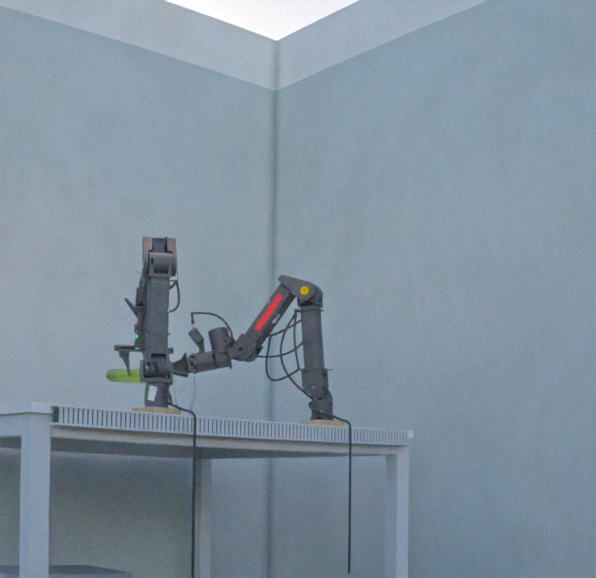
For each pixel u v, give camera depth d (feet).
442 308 11.016
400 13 12.152
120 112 12.111
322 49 13.248
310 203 13.007
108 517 11.229
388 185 11.932
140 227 12.098
